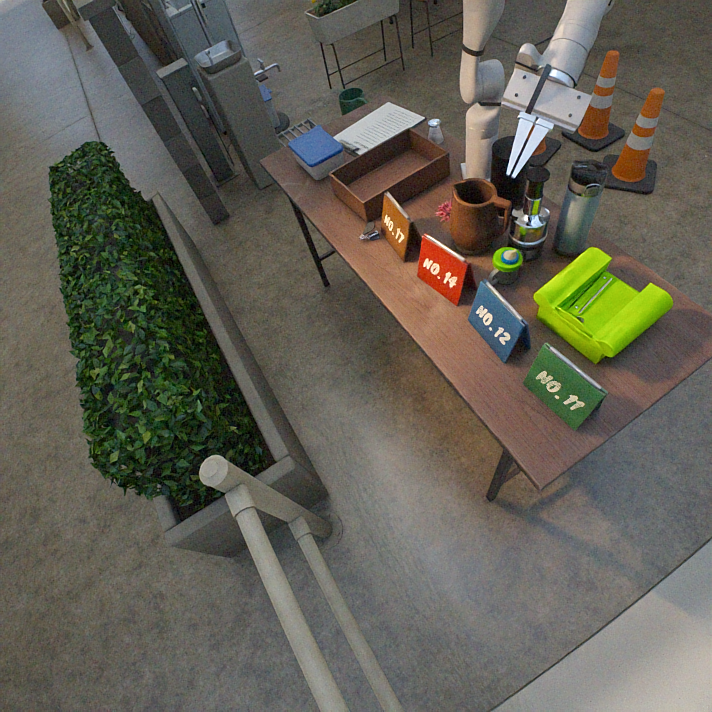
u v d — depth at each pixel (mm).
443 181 1318
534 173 905
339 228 1310
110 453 960
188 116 2406
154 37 3585
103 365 1141
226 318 1833
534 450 854
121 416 1004
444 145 1410
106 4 1576
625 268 1018
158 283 1261
